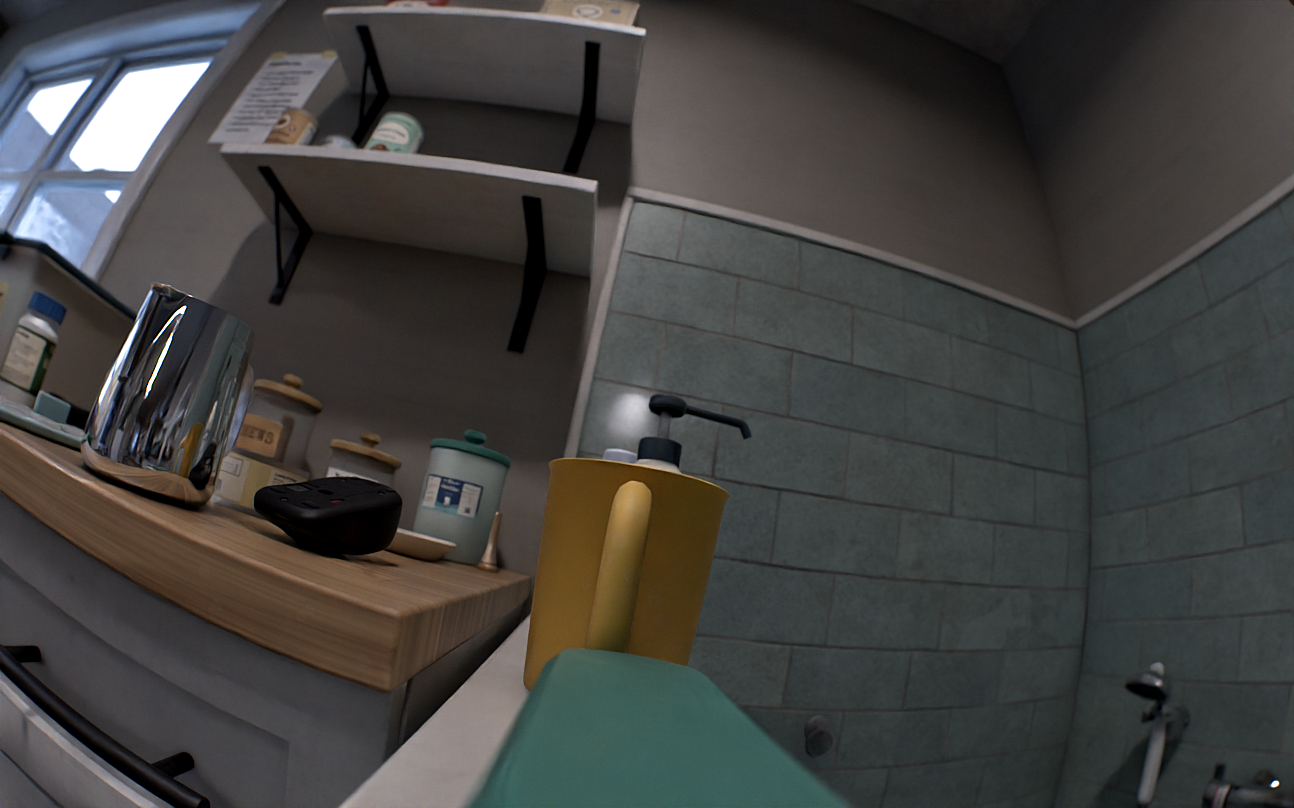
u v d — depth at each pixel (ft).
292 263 2.529
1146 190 2.359
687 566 0.800
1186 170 1.994
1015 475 2.607
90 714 0.474
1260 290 1.490
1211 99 1.695
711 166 3.024
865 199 3.103
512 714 0.645
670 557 0.785
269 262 2.530
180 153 2.703
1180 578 1.776
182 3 3.207
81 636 0.515
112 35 3.142
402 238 2.585
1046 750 2.106
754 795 0.203
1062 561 2.479
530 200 2.135
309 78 2.977
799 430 2.540
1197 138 1.867
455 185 2.116
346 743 0.541
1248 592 1.320
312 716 0.545
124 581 0.546
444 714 0.571
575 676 0.419
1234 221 1.633
